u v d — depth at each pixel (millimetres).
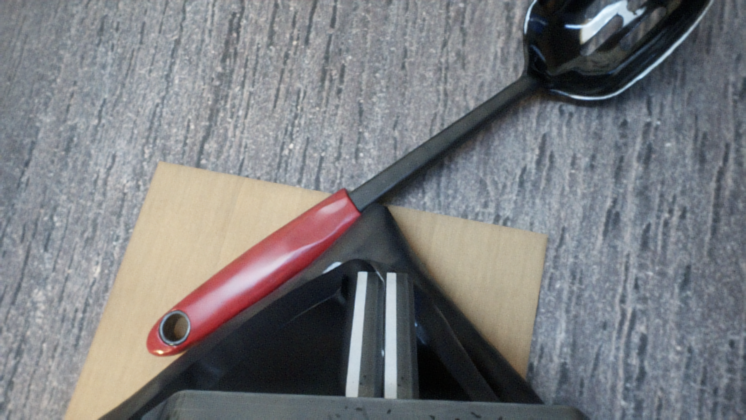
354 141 265
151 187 271
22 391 254
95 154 288
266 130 275
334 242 222
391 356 137
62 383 252
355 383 128
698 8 214
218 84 288
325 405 110
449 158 254
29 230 280
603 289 225
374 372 132
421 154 238
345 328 187
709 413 206
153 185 272
